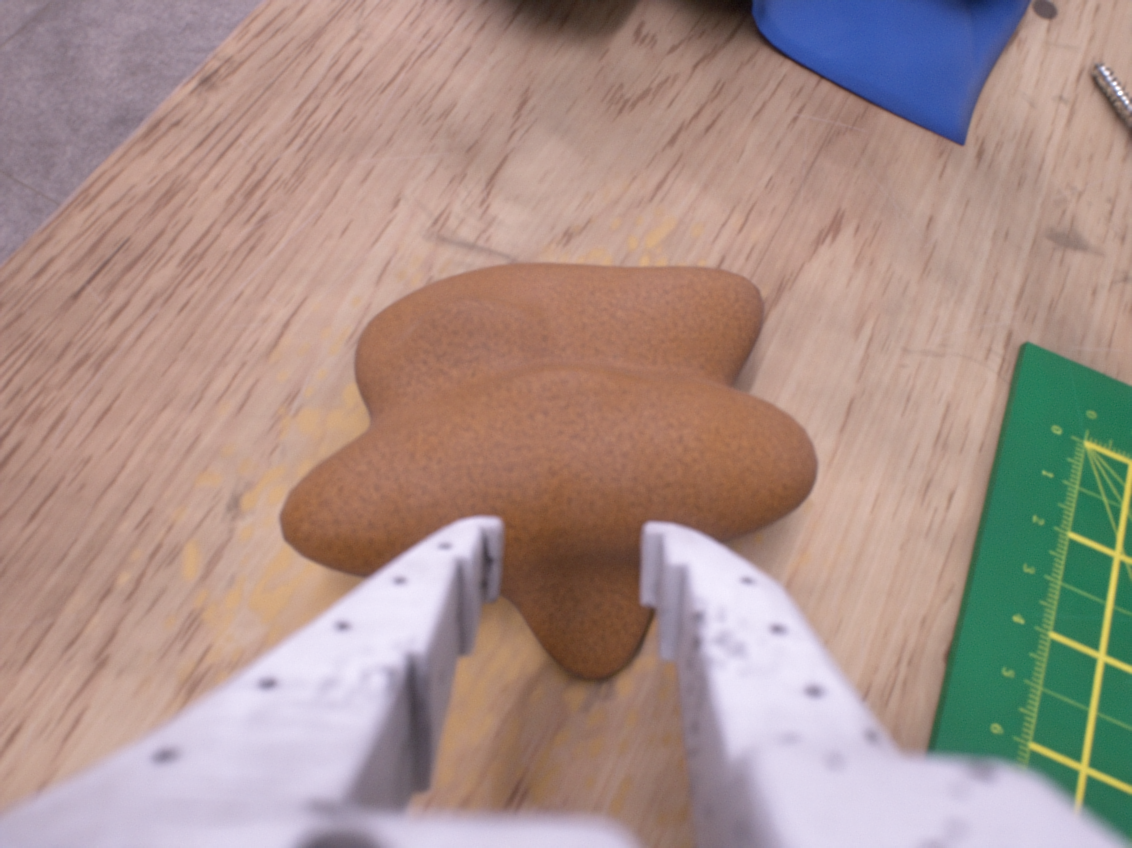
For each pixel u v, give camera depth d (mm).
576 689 151
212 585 151
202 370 165
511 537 129
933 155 207
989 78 218
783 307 186
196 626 148
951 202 202
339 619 70
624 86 203
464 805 143
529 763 146
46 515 152
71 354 163
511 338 143
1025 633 162
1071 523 171
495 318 144
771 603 77
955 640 161
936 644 163
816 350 183
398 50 199
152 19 1279
